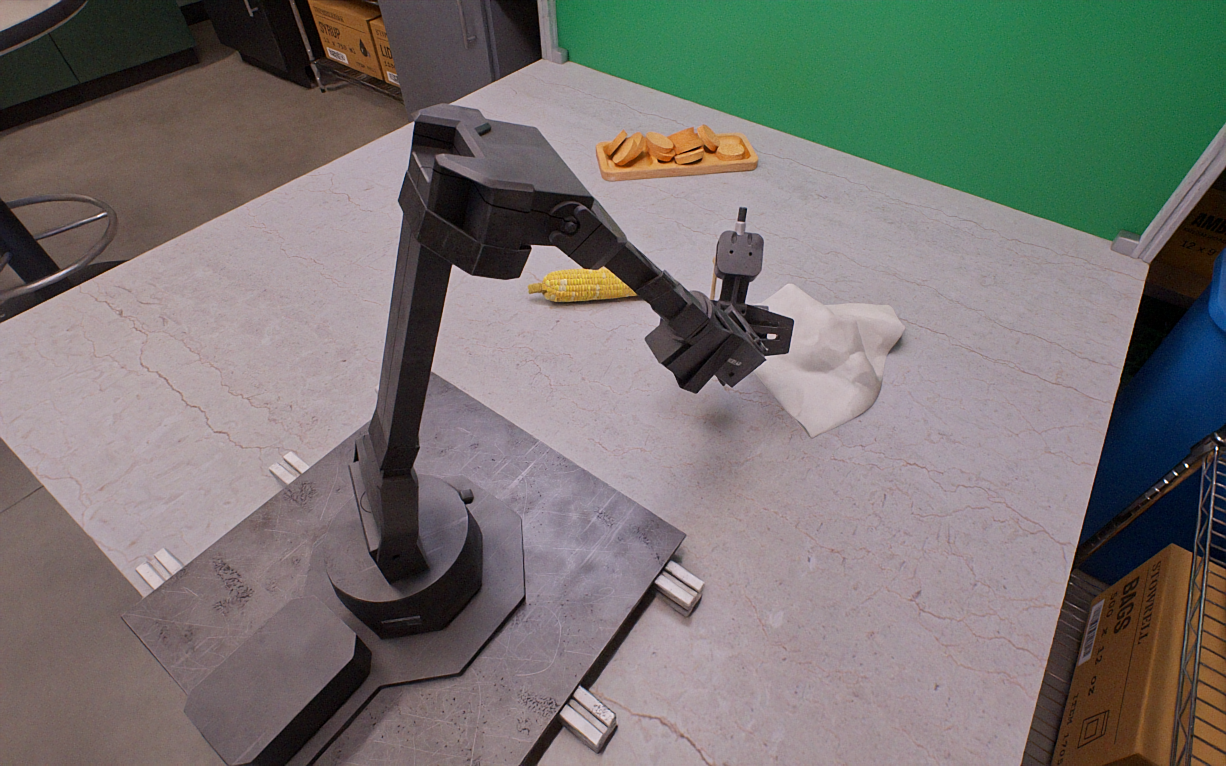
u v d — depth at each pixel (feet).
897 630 2.039
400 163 3.893
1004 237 3.491
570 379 2.734
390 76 9.172
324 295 3.068
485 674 1.816
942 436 2.565
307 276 3.161
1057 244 3.457
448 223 1.092
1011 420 2.628
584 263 1.220
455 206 1.108
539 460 2.310
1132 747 2.955
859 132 3.943
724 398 2.679
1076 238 3.498
